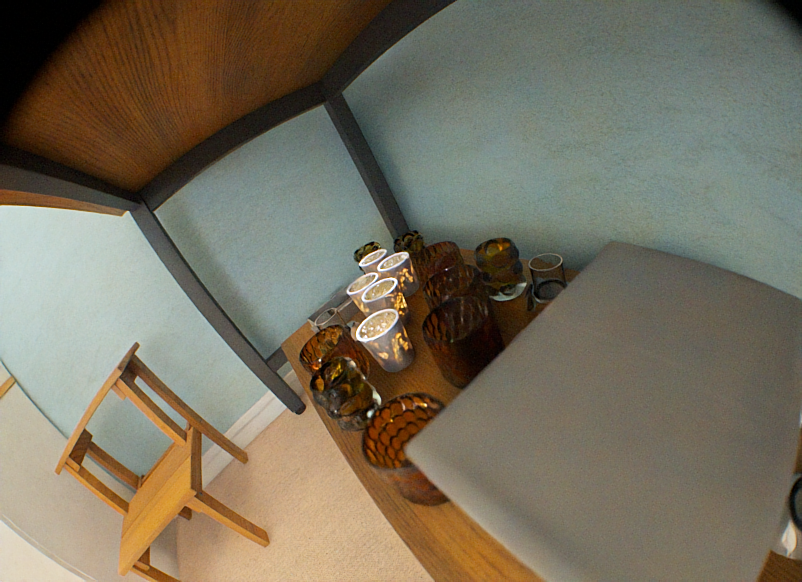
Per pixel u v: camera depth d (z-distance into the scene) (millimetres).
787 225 180
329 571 514
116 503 469
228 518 528
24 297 259
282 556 568
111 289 479
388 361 467
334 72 457
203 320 694
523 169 489
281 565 552
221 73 227
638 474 134
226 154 493
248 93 358
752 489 95
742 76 100
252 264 725
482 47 316
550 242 581
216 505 521
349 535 559
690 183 273
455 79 408
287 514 647
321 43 307
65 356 418
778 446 97
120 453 613
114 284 481
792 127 92
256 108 462
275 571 545
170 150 348
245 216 656
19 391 283
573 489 145
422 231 930
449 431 200
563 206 489
